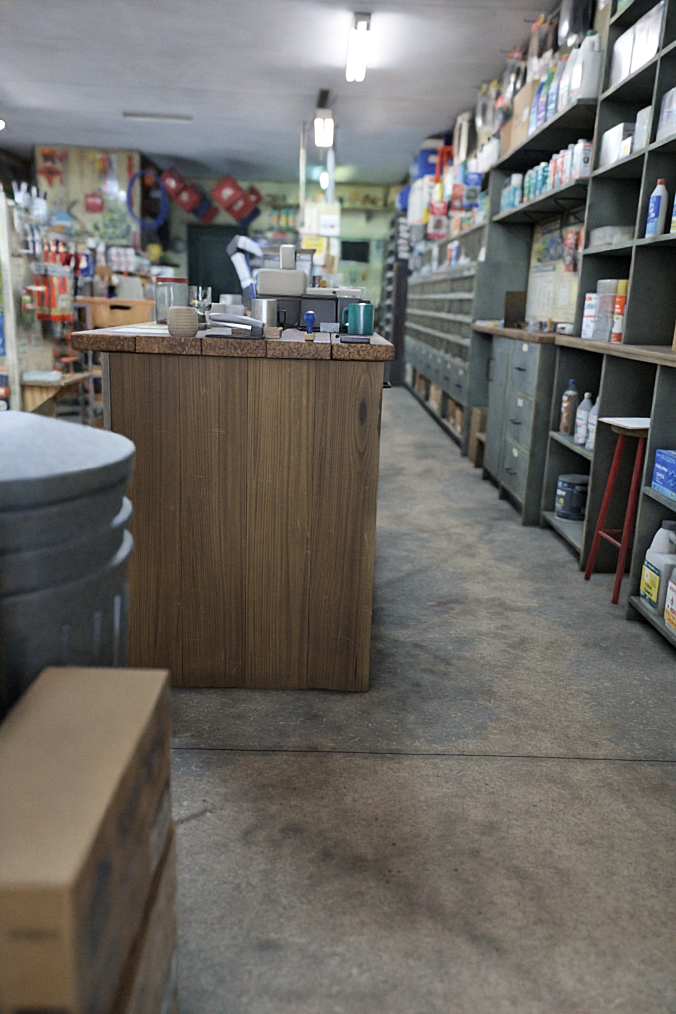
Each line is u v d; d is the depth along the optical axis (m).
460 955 1.373
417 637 2.642
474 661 2.482
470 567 3.362
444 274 6.858
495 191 5.343
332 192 8.856
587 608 2.955
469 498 4.550
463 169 6.580
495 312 5.531
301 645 2.227
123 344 2.009
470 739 2.039
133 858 0.898
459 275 6.127
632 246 3.104
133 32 5.867
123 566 1.260
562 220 4.735
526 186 4.565
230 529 2.143
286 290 2.805
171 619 2.202
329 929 1.416
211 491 2.117
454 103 7.547
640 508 2.760
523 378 4.098
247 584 2.181
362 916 1.448
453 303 6.509
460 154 7.771
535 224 5.354
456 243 6.580
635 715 2.194
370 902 1.482
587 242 3.655
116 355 2.027
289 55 6.246
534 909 1.482
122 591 1.267
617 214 3.629
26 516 1.028
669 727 2.140
